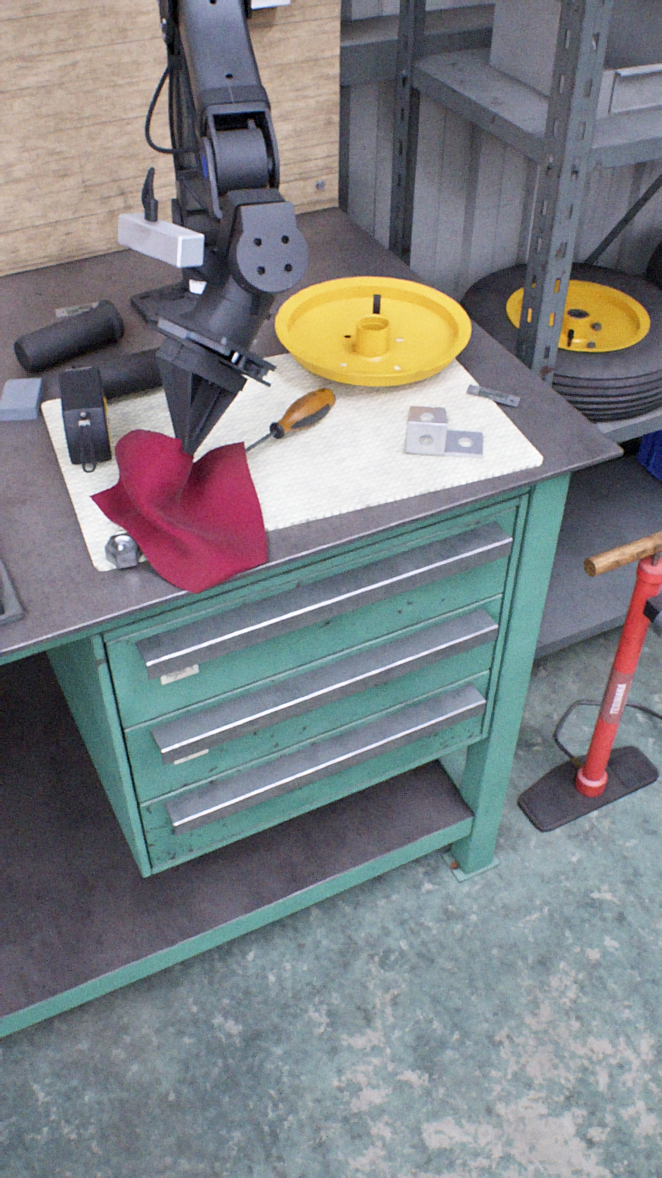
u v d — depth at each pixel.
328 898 1.693
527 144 1.294
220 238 0.908
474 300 1.704
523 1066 1.500
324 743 1.294
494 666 1.370
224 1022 1.539
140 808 1.213
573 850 1.766
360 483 1.088
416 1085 1.478
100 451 1.068
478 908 1.685
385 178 1.729
